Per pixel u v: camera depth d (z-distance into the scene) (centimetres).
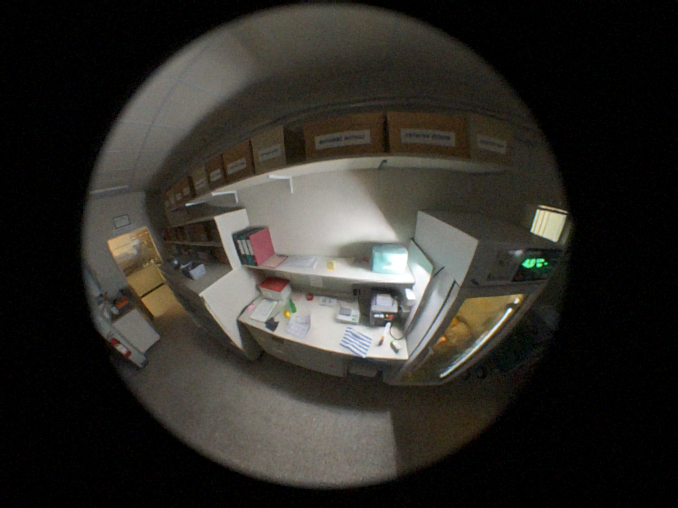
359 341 92.3
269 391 106.5
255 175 77.7
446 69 34.2
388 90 60.3
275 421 76.3
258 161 74.0
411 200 90.0
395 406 83.2
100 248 81.2
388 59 39.2
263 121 91.0
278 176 91.2
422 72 42.9
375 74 53.2
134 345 85.7
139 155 63.8
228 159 78.4
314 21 19.5
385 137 60.6
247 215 137.4
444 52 24.0
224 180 86.7
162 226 203.2
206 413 66.2
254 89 58.5
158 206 189.0
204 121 73.0
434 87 49.0
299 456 47.3
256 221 137.0
